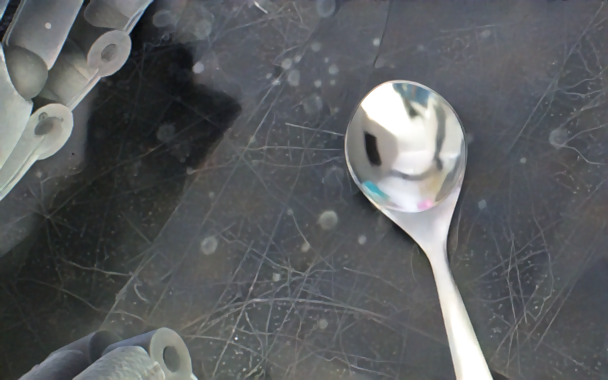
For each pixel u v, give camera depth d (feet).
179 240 2.143
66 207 2.151
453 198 2.108
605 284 2.132
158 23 2.196
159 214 2.149
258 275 2.135
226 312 2.126
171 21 2.196
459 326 2.069
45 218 2.149
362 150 2.139
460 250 2.140
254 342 2.119
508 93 2.178
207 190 2.155
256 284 2.133
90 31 1.857
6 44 1.783
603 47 2.189
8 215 2.149
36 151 1.852
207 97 2.178
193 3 2.201
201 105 2.176
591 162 2.161
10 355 2.116
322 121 2.171
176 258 2.139
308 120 2.172
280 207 2.151
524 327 2.122
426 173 2.144
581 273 2.135
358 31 2.193
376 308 2.127
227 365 2.114
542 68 2.184
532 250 2.140
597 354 2.116
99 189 2.156
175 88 2.180
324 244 2.142
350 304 2.128
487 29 2.193
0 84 1.748
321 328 2.123
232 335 2.121
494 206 2.151
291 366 2.114
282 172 2.159
